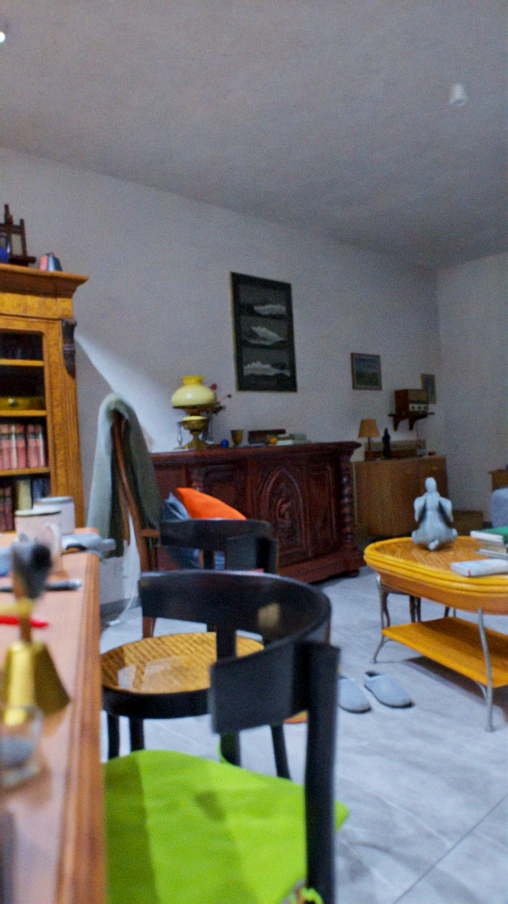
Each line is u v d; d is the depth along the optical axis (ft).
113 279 12.770
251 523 5.406
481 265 20.398
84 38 8.381
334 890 2.114
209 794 2.759
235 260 15.119
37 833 1.079
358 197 14.695
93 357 12.406
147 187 13.410
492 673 6.894
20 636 1.642
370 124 11.250
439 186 14.263
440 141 12.037
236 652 3.235
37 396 10.466
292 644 2.011
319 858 2.088
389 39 8.793
